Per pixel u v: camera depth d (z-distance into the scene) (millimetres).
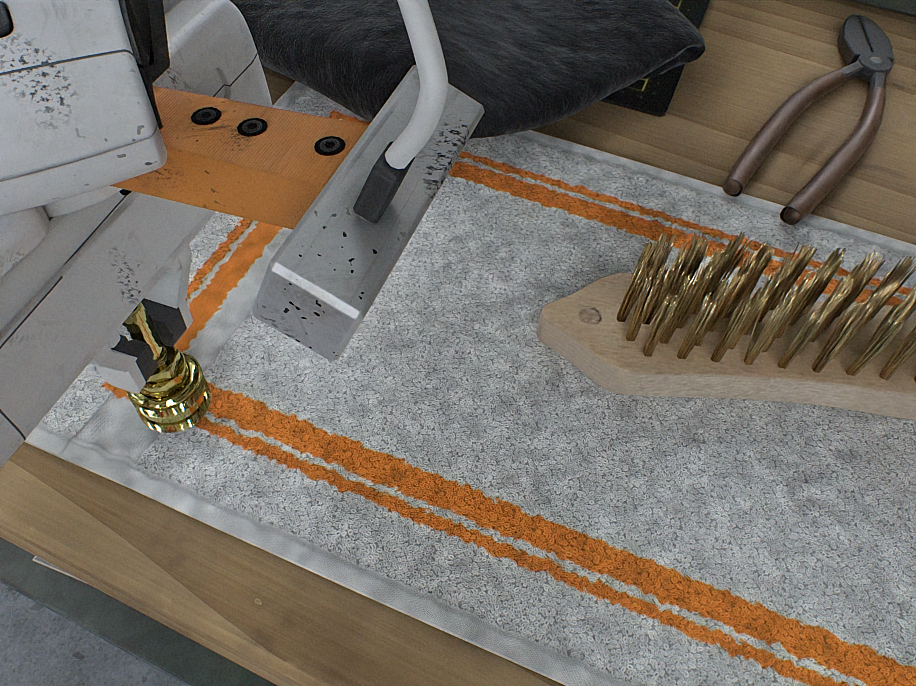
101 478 346
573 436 364
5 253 204
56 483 344
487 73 467
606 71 493
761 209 460
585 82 488
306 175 197
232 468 347
